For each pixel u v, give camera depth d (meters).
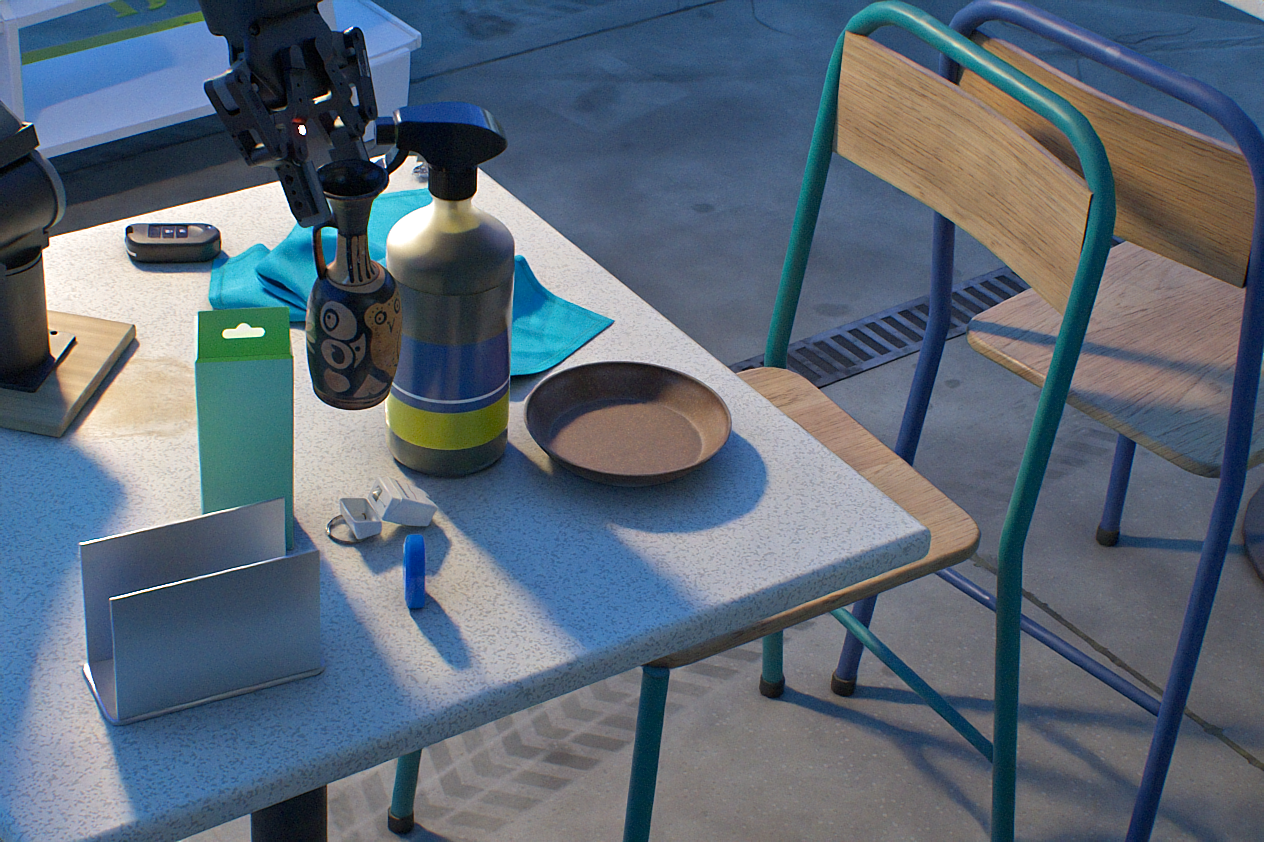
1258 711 2.830
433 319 1.732
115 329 1.921
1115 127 2.263
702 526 1.778
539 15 4.214
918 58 4.166
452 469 1.798
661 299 3.485
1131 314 2.622
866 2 4.336
